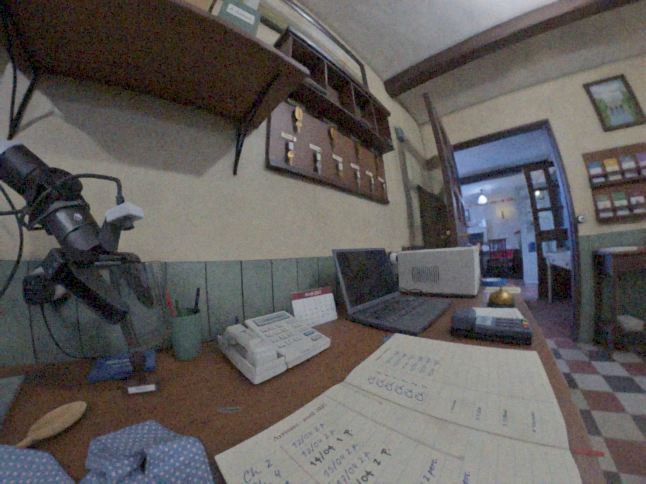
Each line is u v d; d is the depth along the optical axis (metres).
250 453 0.124
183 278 0.390
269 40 0.627
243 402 0.210
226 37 0.257
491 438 0.109
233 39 0.264
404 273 0.830
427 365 0.257
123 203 0.177
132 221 0.194
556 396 0.123
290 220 0.629
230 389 0.235
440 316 0.496
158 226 0.363
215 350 0.355
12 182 0.099
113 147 0.294
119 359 0.231
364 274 0.668
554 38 0.669
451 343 0.311
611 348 0.575
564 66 0.835
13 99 0.118
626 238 0.681
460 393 0.179
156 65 0.271
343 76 0.805
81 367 0.188
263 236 0.555
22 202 0.164
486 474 0.077
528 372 0.171
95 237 0.163
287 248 0.609
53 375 0.142
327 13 0.885
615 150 0.707
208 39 0.252
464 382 0.197
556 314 1.450
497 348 0.253
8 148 0.089
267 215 0.571
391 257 1.061
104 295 0.134
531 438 0.090
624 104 0.583
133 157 0.327
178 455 0.107
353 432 0.153
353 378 0.257
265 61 0.327
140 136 0.336
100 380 0.175
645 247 0.508
